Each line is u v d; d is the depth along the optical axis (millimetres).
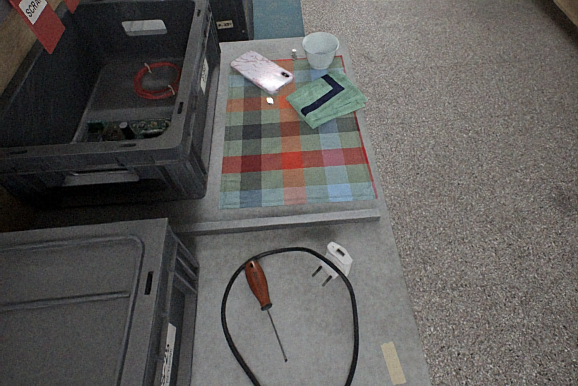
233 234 583
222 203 618
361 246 567
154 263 382
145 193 607
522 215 1463
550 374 1135
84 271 379
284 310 511
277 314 508
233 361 474
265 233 584
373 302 516
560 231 1419
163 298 394
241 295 525
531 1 2403
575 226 1430
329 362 471
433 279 1316
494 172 1591
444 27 2249
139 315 351
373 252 561
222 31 1110
